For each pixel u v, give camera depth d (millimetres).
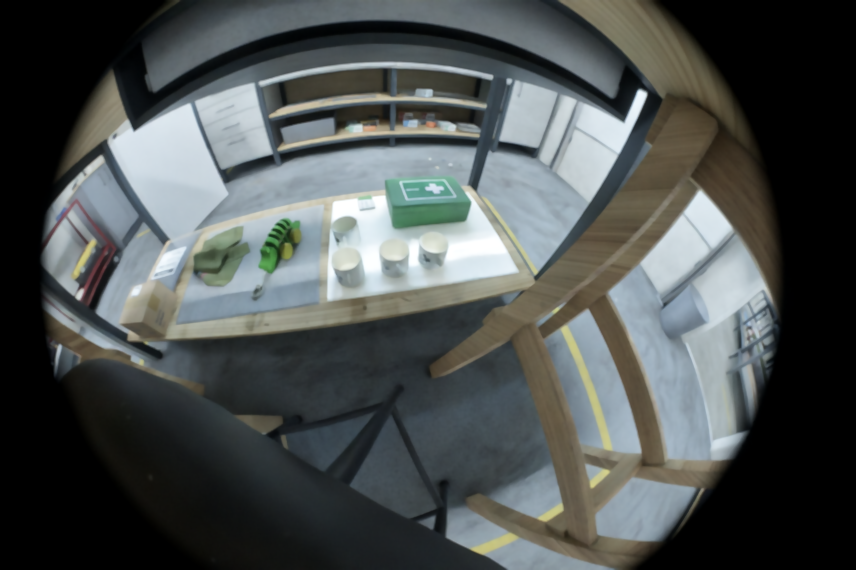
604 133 1017
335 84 1384
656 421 157
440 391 585
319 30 107
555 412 213
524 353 289
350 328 689
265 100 1016
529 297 273
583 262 191
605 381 574
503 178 1424
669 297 749
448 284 558
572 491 140
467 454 466
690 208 527
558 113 1386
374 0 80
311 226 664
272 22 70
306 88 1328
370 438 178
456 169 1428
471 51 125
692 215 524
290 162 1458
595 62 122
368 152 1547
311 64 229
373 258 594
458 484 407
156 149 476
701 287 514
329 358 621
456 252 627
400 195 640
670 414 398
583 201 1423
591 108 1018
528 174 1551
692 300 496
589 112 1057
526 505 338
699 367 494
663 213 153
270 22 69
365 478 410
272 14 63
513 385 595
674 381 499
